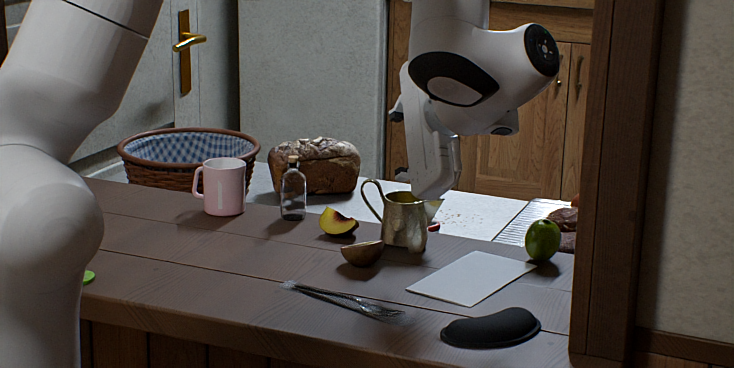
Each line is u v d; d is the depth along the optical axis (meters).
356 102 4.884
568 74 4.574
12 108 1.202
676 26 1.435
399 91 4.856
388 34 4.858
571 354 1.538
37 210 1.110
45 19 1.169
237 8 5.228
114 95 1.201
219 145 2.449
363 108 4.879
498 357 1.524
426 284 1.735
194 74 2.960
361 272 1.781
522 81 1.541
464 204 2.340
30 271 1.127
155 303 1.662
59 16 1.165
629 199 1.460
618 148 1.448
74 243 1.128
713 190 1.470
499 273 1.781
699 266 1.501
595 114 1.448
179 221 1.974
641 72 1.414
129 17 1.180
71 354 1.252
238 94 5.336
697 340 1.520
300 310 1.648
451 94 1.551
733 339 1.510
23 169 1.142
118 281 1.733
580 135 4.618
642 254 1.525
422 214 1.854
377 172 4.955
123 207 2.034
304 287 1.707
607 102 1.439
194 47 2.944
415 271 1.789
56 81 1.166
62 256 1.127
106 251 1.842
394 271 1.787
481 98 1.554
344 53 4.847
